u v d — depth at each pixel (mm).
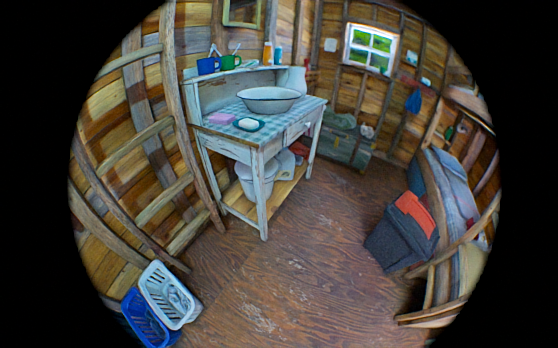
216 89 675
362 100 1723
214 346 484
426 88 1011
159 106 492
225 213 1171
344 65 1430
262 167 611
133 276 529
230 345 514
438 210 800
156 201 511
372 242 935
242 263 927
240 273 876
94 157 265
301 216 1228
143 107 394
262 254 987
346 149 1571
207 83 607
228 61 549
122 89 280
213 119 594
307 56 1423
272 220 1188
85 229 233
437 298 385
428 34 561
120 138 370
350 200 1371
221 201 1054
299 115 703
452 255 483
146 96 382
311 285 846
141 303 483
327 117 1719
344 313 695
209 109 704
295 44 1091
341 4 890
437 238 587
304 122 779
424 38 606
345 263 952
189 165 612
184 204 821
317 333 609
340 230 1146
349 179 1578
